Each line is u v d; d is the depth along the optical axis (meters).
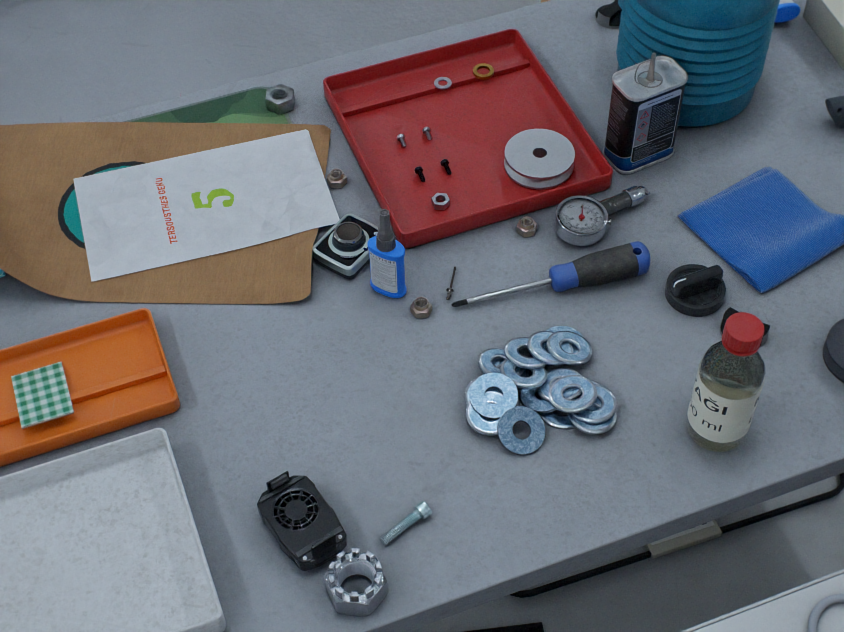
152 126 1.448
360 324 1.269
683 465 1.161
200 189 1.384
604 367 1.232
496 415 1.180
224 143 1.430
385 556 1.109
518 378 1.201
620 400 1.207
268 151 1.419
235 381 1.228
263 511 1.113
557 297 1.287
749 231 1.331
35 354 1.247
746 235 1.326
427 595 1.085
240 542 1.119
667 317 1.269
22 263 1.295
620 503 1.138
